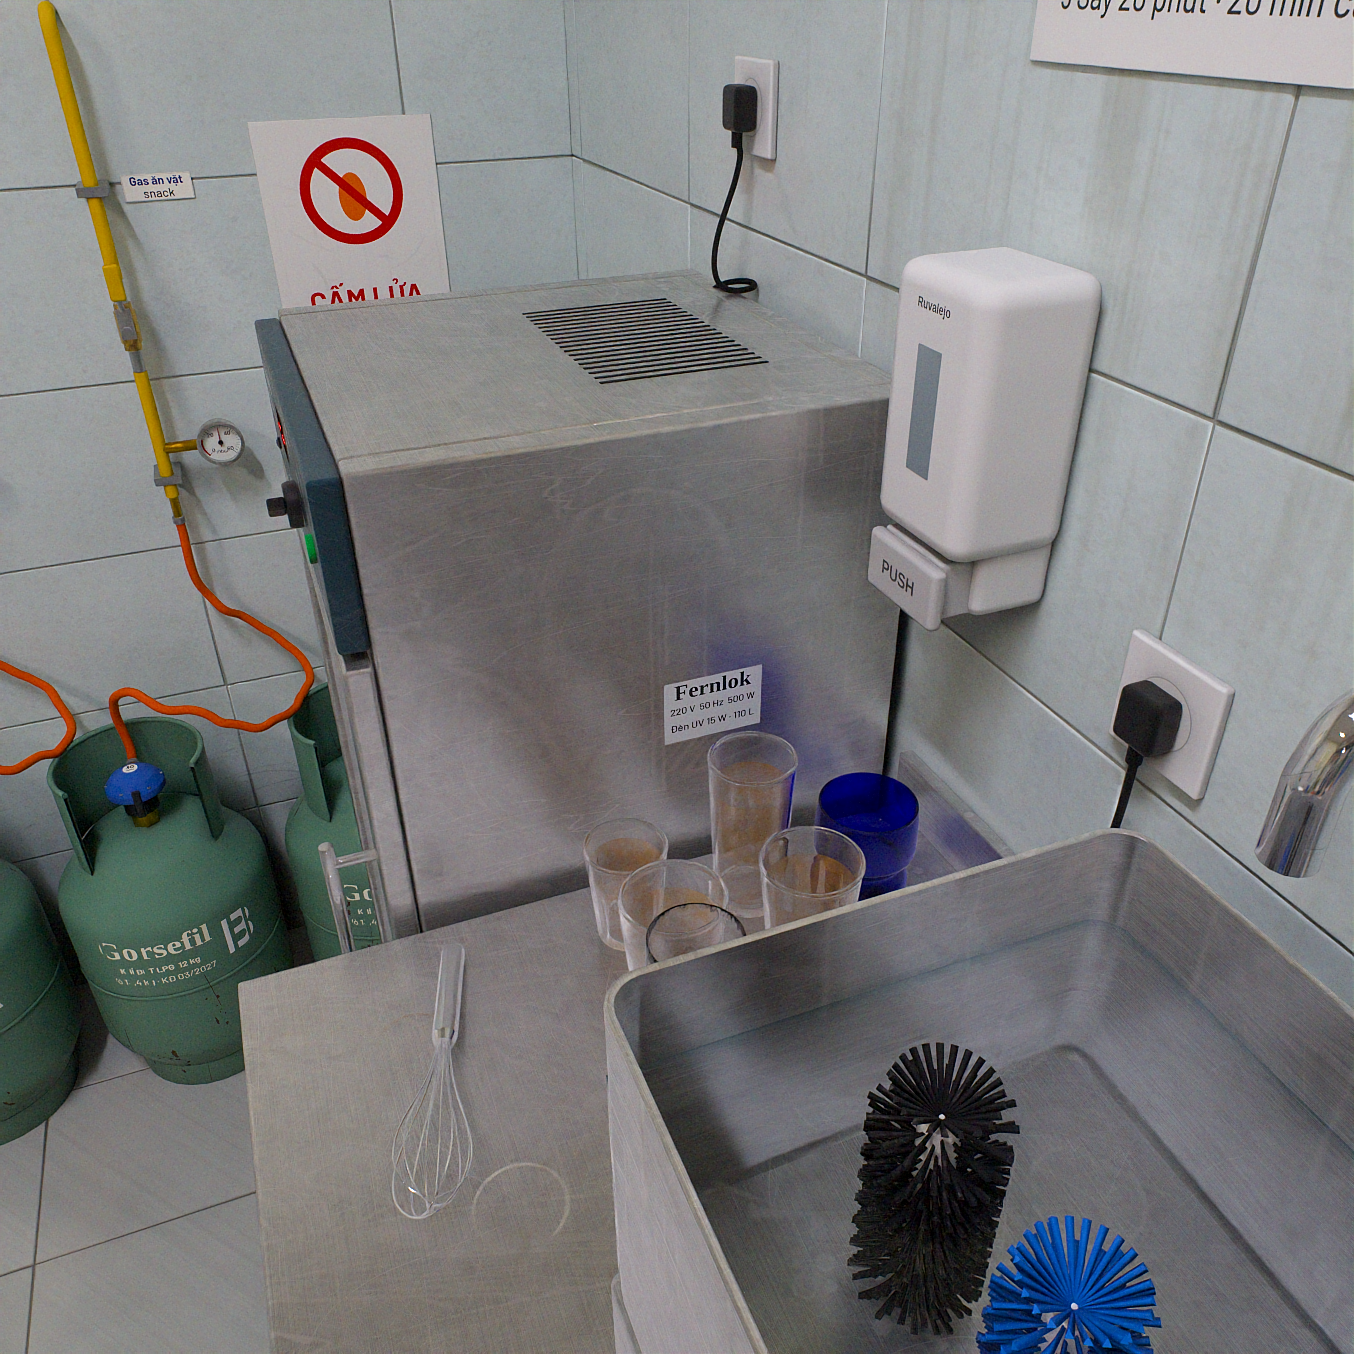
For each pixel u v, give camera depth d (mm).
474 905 976
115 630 1737
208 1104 1809
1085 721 821
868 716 1041
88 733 1681
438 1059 817
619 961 917
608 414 846
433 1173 756
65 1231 1627
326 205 1554
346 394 891
